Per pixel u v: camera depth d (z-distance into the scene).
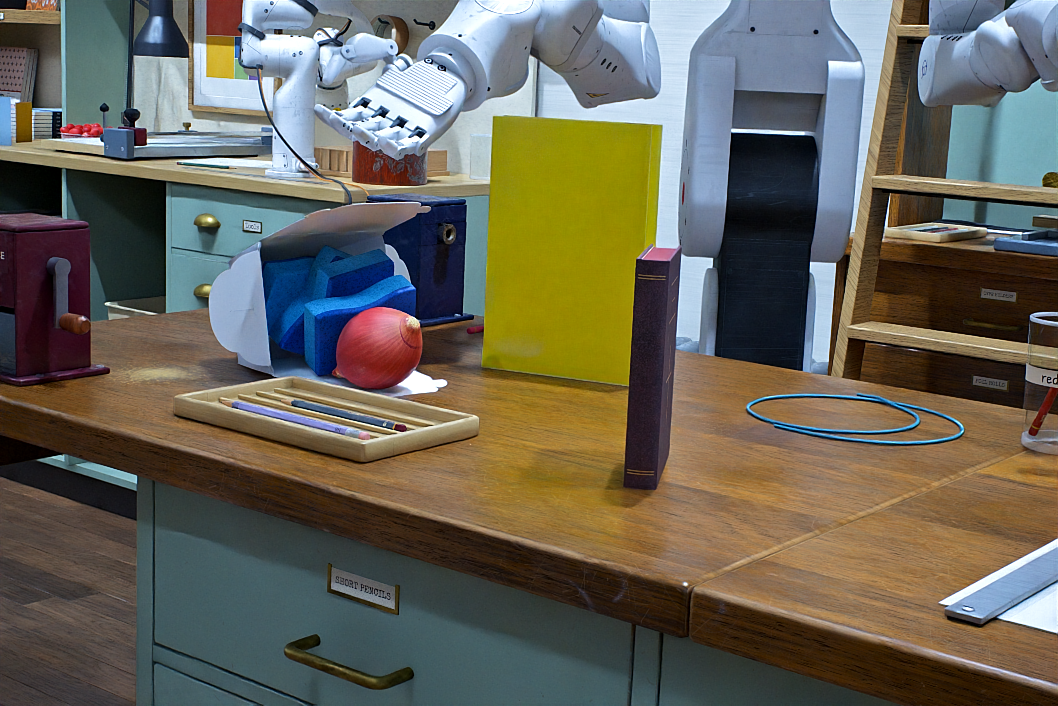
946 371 2.875
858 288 2.758
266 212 3.610
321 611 1.158
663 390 1.130
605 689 1.006
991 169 3.194
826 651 0.876
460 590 1.072
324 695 1.167
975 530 1.066
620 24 1.800
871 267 2.785
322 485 1.109
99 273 4.168
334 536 1.141
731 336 1.984
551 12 1.566
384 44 1.486
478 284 3.822
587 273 1.485
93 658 3.191
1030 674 0.813
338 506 1.099
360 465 1.161
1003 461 1.261
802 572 0.960
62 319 1.381
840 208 1.943
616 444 1.259
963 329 2.846
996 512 1.112
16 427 1.323
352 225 1.459
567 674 1.023
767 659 0.900
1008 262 2.748
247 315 1.423
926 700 0.842
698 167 1.935
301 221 1.394
